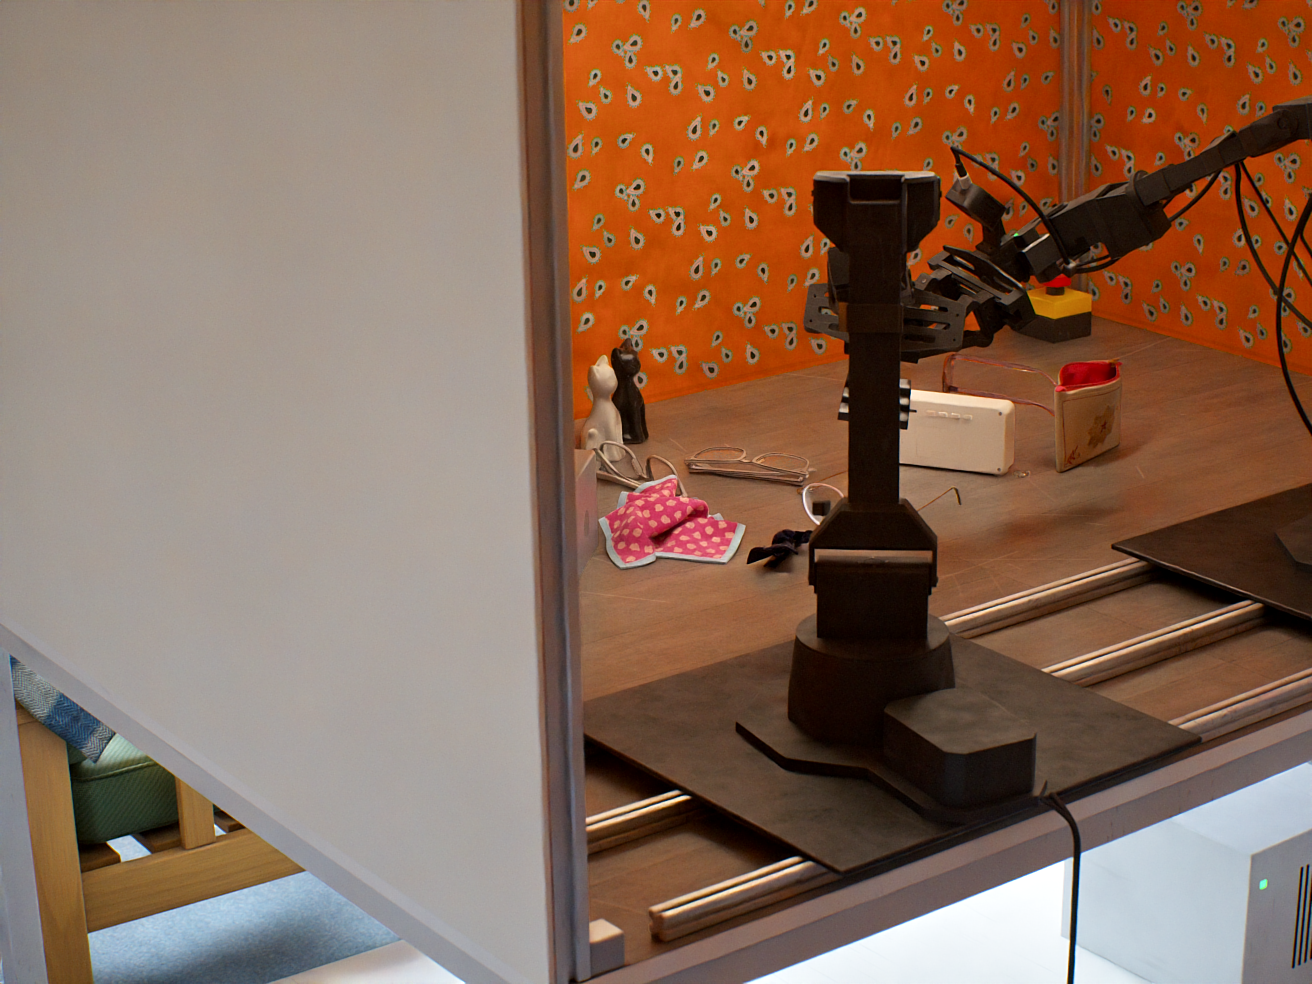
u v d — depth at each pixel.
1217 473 2.875
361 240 1.825
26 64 2.244
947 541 2.687
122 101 2.099
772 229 3.223
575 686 1.770
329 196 1.850
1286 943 2.851
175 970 3.498
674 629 2.474
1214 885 2.827
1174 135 3.338
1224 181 3.284
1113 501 2.794
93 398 2.258
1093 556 2.634
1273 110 2.462
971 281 2.660
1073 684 2.255
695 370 3.205
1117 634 2.434
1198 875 2.844
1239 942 2.811
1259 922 2.811
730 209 3.178
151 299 2.123
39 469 2.392
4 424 2.442
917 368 3.294
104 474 2.270
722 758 2.130
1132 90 3.382
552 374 1.708
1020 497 2.813
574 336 3.088
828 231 2.097
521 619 1.751
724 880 1.982
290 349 1.942
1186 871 2.859
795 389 3.217
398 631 1.892
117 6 2.074
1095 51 3.421
